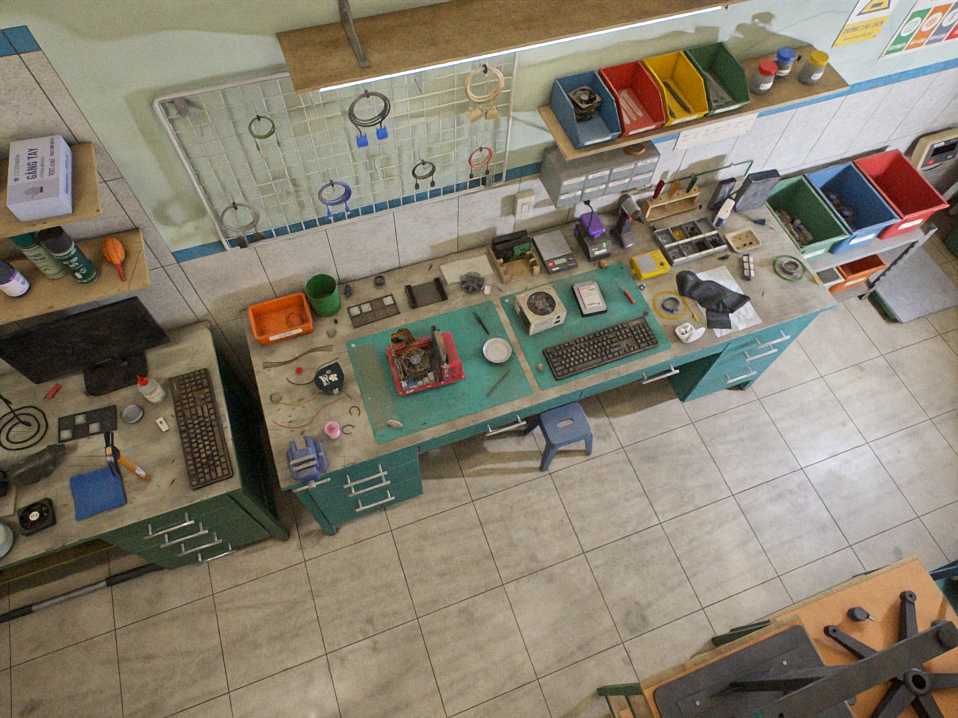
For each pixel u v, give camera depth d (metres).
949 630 1.452
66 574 2.786
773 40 2.270
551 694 2.651
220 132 1.786
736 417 3.295
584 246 2.657
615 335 2.481
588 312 2.516
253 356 2.385
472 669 2.681
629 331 2.483
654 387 3.355
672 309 2.554
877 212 3.042
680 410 3.299
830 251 3.085
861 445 3.254
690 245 2.732
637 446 3.193
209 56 1.594
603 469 3.127
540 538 2.953
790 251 2.745
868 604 2.474
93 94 1.572
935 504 3.122
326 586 2.811
